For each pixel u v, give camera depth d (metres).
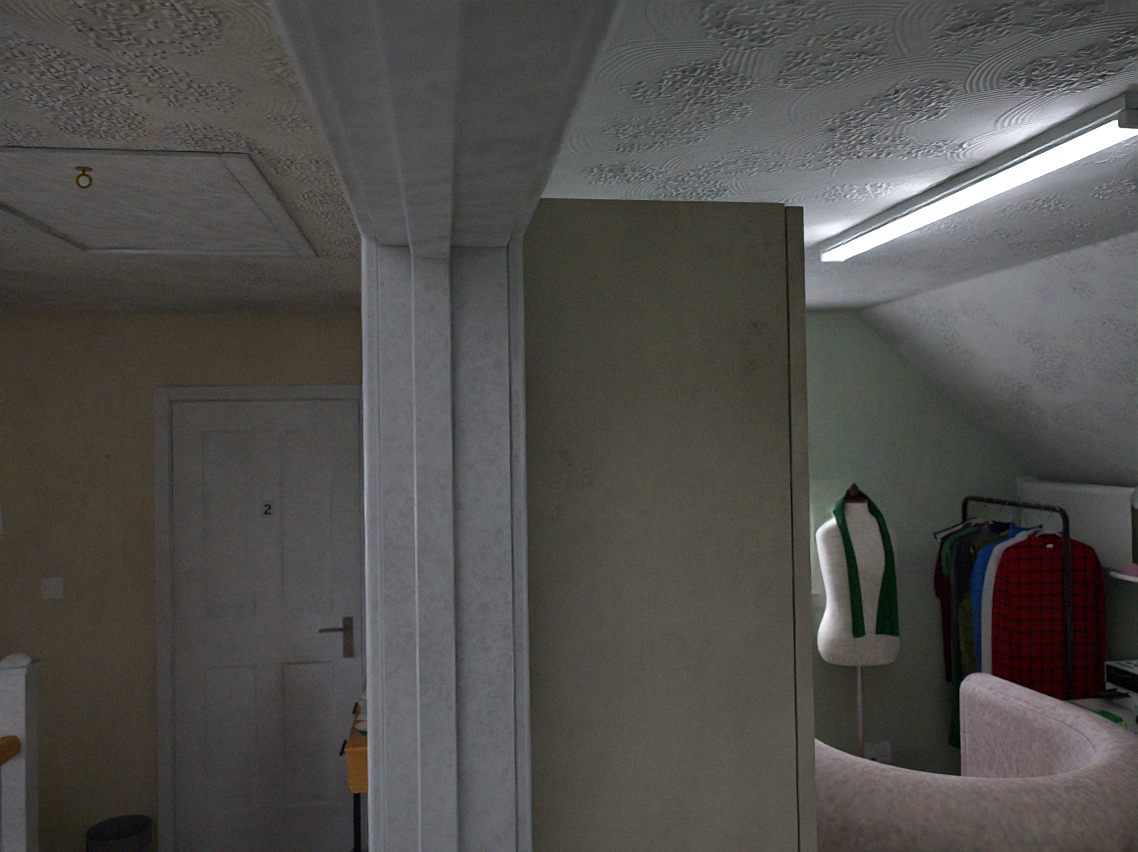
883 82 1.407
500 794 0.715
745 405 0.866
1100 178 1.984
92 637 3.743
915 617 4.279
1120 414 3.388
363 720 3.125
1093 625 3.688
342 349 3.914
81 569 3.742
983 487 4.343
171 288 3.254
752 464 0.866
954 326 3.721
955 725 4.003
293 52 0.362
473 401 0.718
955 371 4.050
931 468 4.306
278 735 3.846
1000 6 1.153
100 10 1.121
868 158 1.807
